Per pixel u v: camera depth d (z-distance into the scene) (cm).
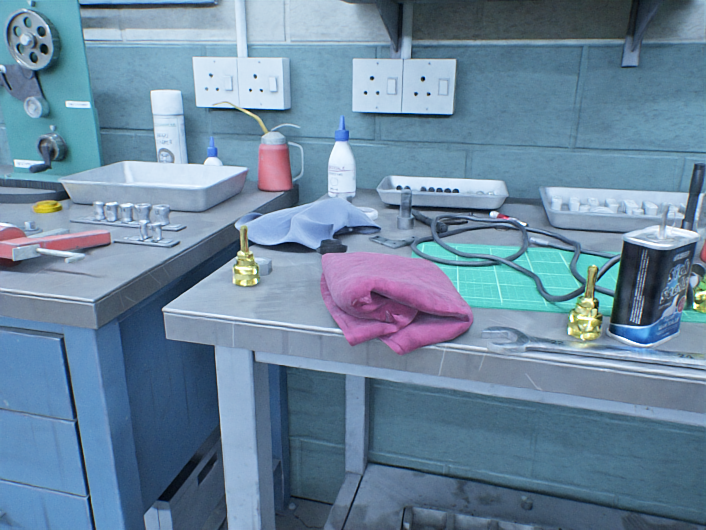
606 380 55.4
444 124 121.2
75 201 112.0
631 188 115.8
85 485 85.2
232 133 134.2
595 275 58.0
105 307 70.9
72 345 76.9
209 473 129.4
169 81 134.1
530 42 112.4
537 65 113.1
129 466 85.7
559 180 118.8
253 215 95.4
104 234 87.3
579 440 136.1
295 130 130.0
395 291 57.1
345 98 124.8
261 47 126.0
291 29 123.1
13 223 99.4
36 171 126.7
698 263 75.3
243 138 134.1
